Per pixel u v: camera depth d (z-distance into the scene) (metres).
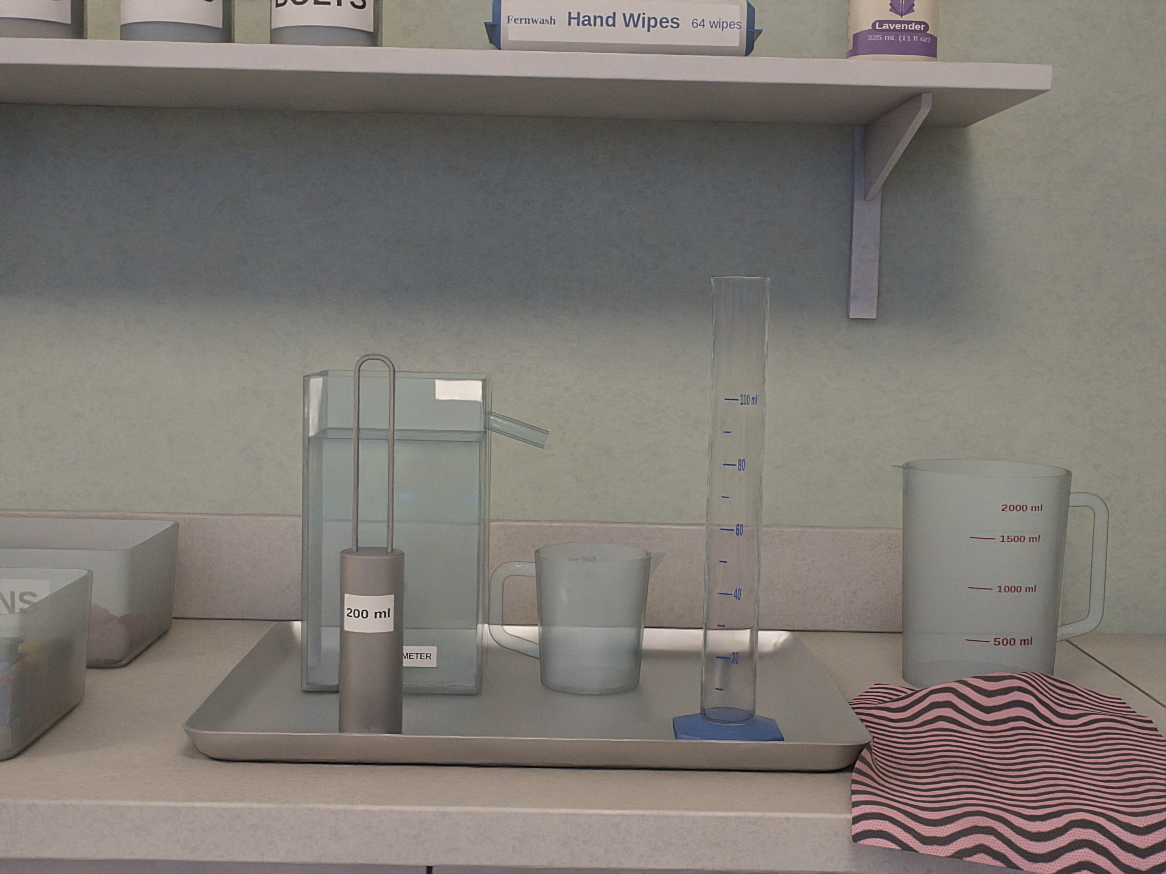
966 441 1.438
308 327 1.420
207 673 1.222
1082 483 1.444
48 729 1.056
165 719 1.087
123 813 0.911
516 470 1.435
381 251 1.415
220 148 1.405
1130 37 1.407
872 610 1.430
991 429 1.438
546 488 1.437
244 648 1.311
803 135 1.411
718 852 0.918
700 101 1.261
